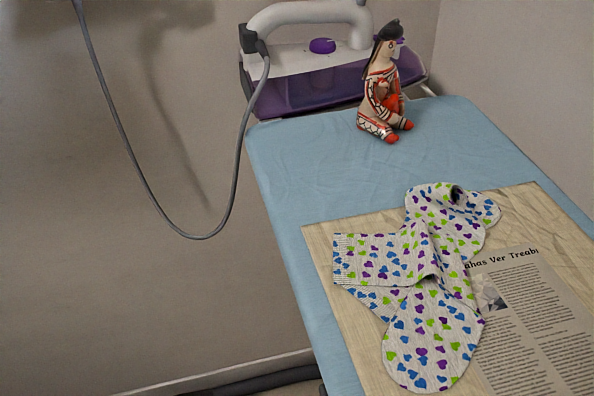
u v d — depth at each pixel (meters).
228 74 0.855
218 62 0.838
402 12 0.869
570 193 0.655
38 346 1.119
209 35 0.808
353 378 0.429
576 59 0.607
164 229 1.015
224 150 0.942
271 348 1.342
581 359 0.440
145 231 1.006
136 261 1.046
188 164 0.940
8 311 1.038
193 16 0.784
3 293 1.007
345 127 0.711
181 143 0.910
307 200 0.597
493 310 0.479
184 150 0.920
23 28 0.733
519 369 0.434
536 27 0.663
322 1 0.717
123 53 0.790
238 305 1.207
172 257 1.065
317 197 0.601
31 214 0.917
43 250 0.971
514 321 0.470
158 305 1.139
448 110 0.742
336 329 0.465
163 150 0.909
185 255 1.071
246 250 1.107
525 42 0.688
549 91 0.660
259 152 0.669
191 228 1.032
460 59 0.848
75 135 0.850
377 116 0.688
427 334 0.457
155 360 1.249
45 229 0.944
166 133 0.891
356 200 0.597
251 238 1.090
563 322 0.468
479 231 0.547
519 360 0.440
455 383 0.425
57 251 0.980
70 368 1.188
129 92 0.829
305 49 0.762
